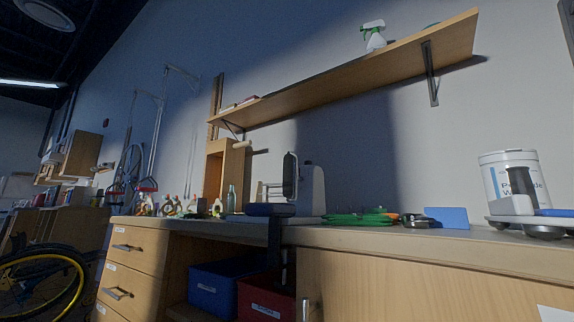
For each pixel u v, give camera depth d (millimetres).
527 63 701
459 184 732
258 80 1493
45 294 2282
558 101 649
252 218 494
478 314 261
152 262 742
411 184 816
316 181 667
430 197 773
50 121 7279
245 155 1419
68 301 2242
